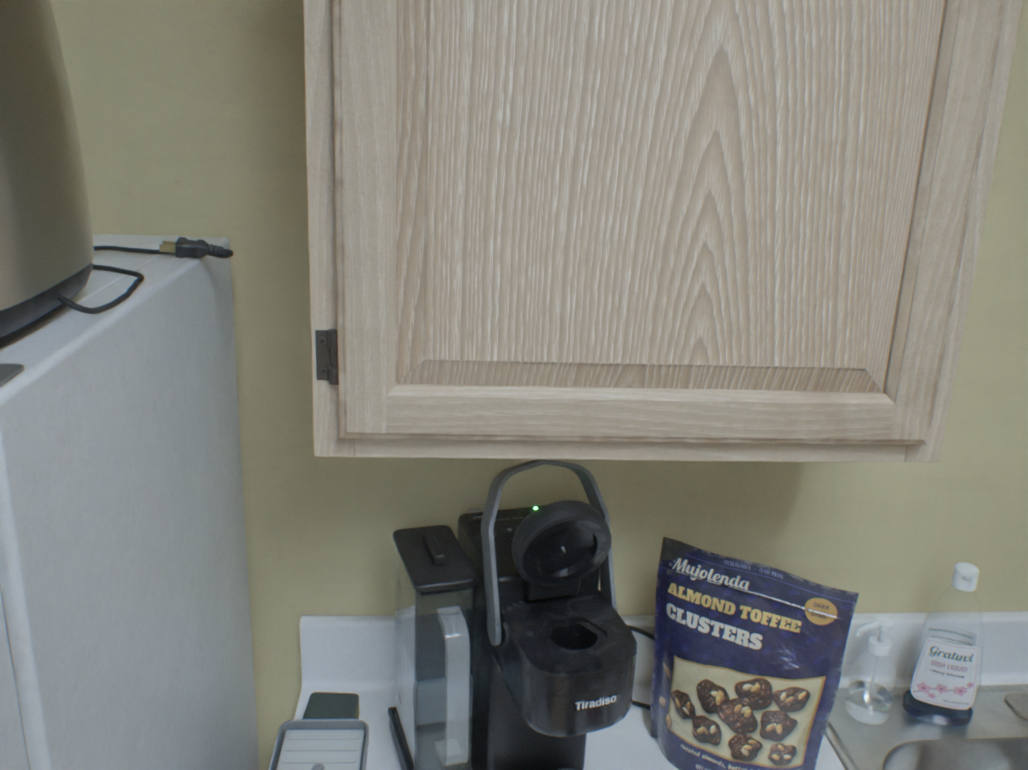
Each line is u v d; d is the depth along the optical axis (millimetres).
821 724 1089
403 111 778
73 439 620
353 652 1270
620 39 763
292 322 1146
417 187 793
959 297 872
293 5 1036
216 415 1019
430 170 785
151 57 1042
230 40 1042
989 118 822
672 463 1239
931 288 845
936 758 1223
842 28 771
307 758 1036
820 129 796
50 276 636
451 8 747
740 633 1087
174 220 1099
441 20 749
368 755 1154
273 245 1116
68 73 1041
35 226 612
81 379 633
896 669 1339
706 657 1110
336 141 775
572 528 951
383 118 768
